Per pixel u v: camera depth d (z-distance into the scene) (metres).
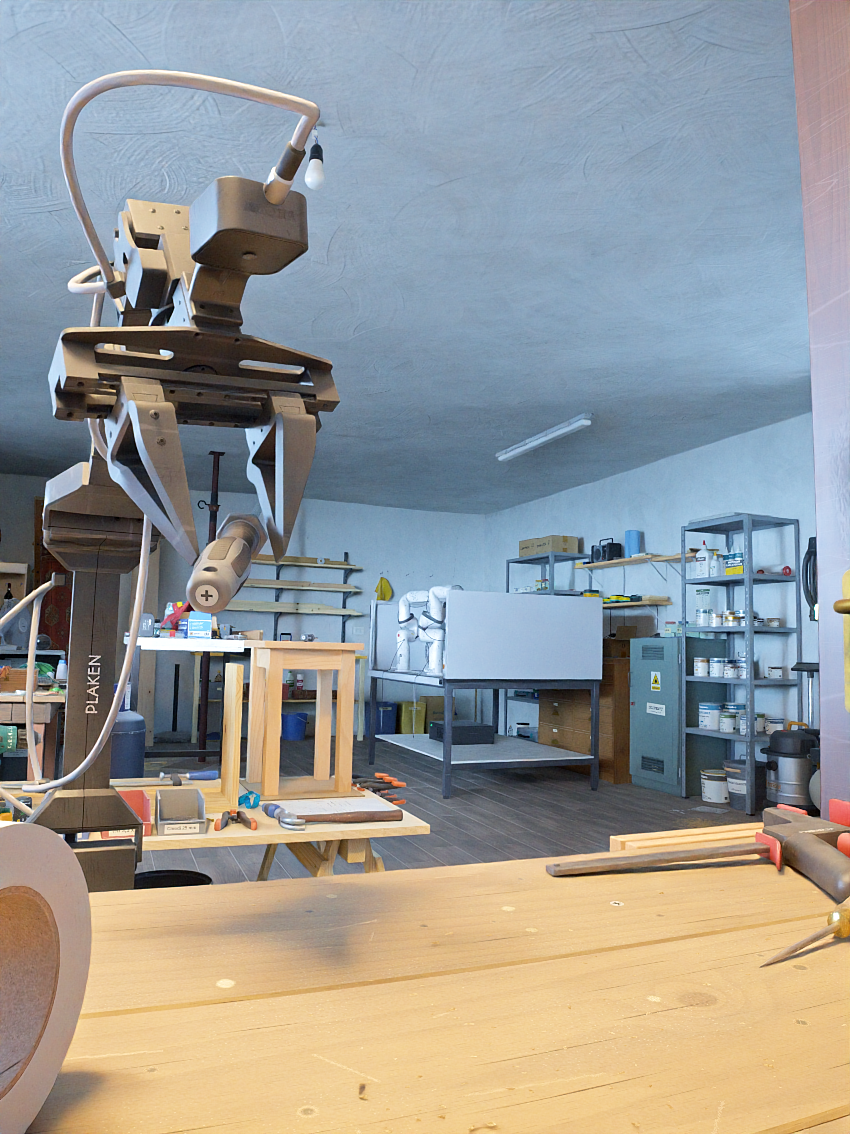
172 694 7.883
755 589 5.364
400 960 0.415
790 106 2.158
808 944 0.430
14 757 4.647
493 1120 0.272
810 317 1.072
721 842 0.687
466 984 0.387
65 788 0.708
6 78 2.111
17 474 7.522
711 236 2.917
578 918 0.487
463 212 2.810
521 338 3.948
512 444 5.997
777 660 5.146
